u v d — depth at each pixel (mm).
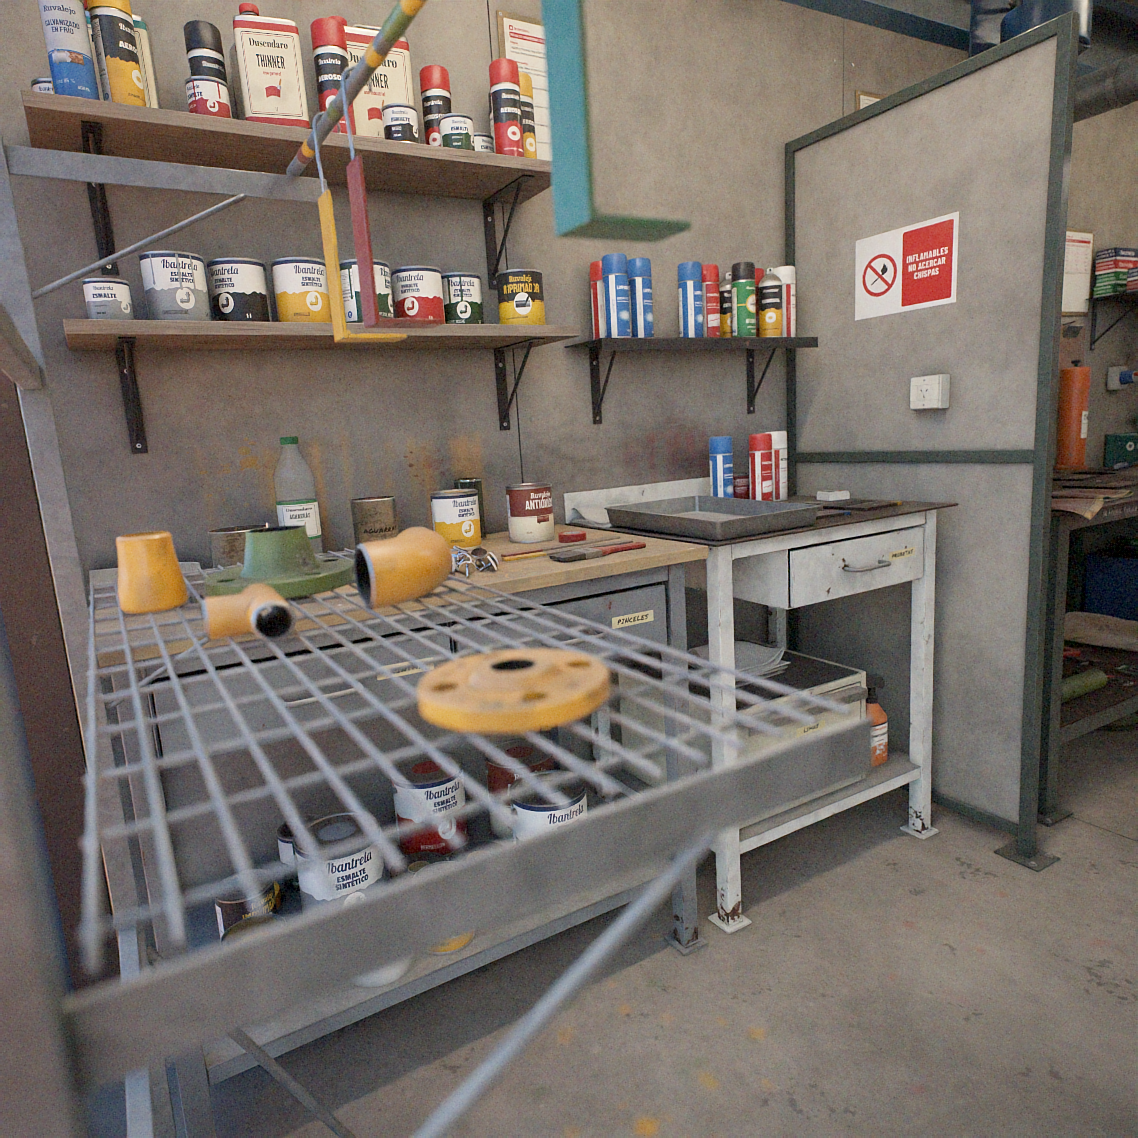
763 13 2236
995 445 1930
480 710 395
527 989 1655
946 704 2148
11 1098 215
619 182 2068
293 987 264
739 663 2038
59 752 1494
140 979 240
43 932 219
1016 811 2023
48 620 1459
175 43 1536
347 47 1578
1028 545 1897
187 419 1623
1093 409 3364
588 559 1521
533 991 1648
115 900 1023
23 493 1417
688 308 2090
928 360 2048
